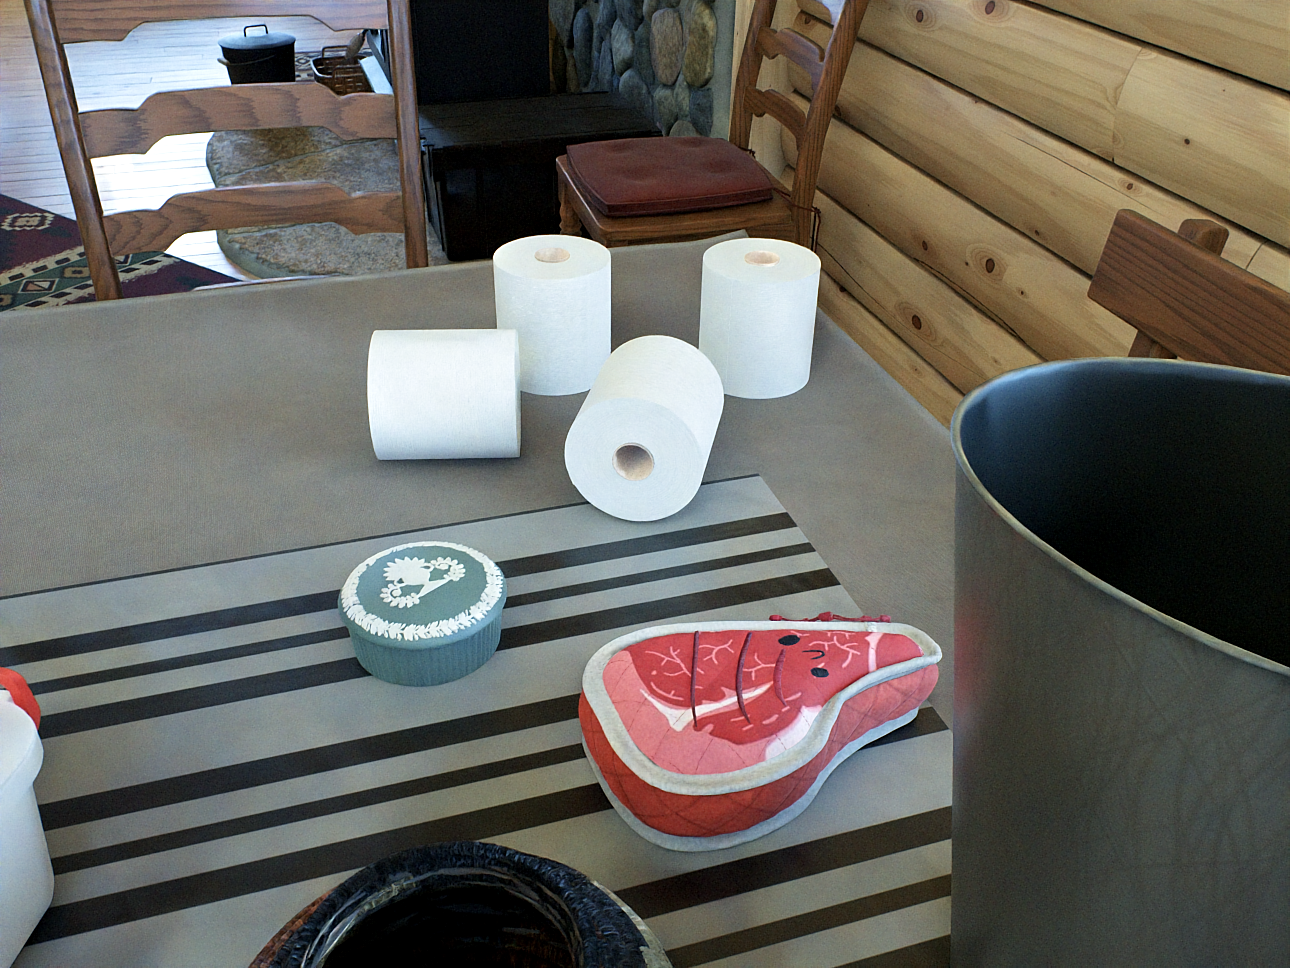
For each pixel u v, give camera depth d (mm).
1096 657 389
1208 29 1578
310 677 769
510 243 1101
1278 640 542
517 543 896
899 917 622
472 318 1230
